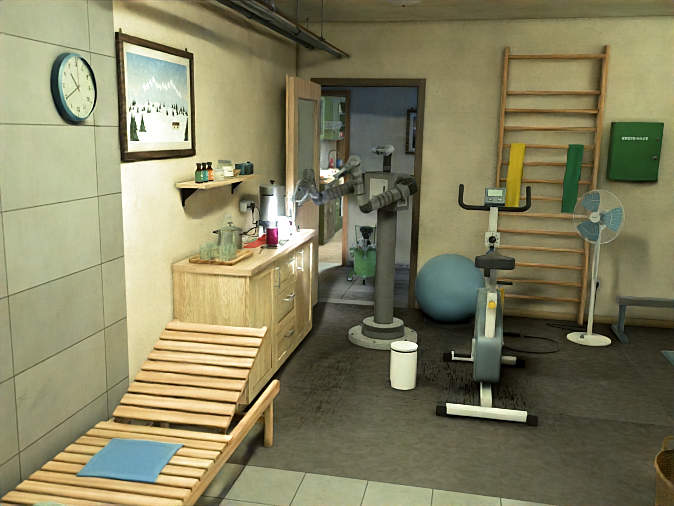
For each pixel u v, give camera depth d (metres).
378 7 5.045
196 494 2.444
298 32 4.384
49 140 2.527
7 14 2.274
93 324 2.898
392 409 3.865
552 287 5.788
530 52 5.476
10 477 2.429
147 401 2.978
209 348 3.236
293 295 4.366
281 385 4.189
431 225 5.901
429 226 5.907
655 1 4.687
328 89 7.554
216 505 2.855
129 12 3.048
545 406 3.962
